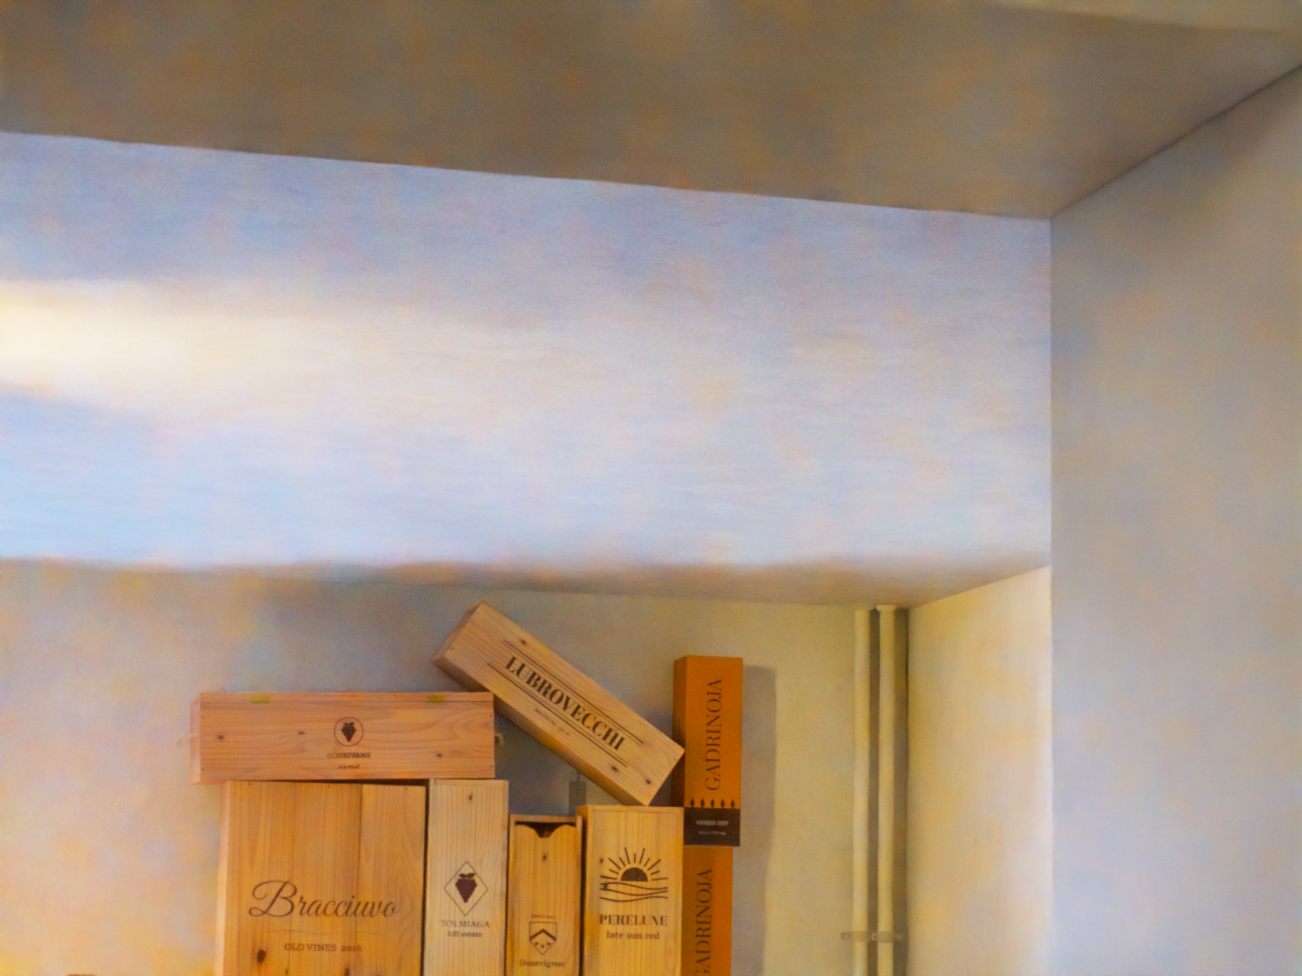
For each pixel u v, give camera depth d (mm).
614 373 3270
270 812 4878
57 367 3295
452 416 3551
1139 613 728
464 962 4931
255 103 702
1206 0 632
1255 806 661
